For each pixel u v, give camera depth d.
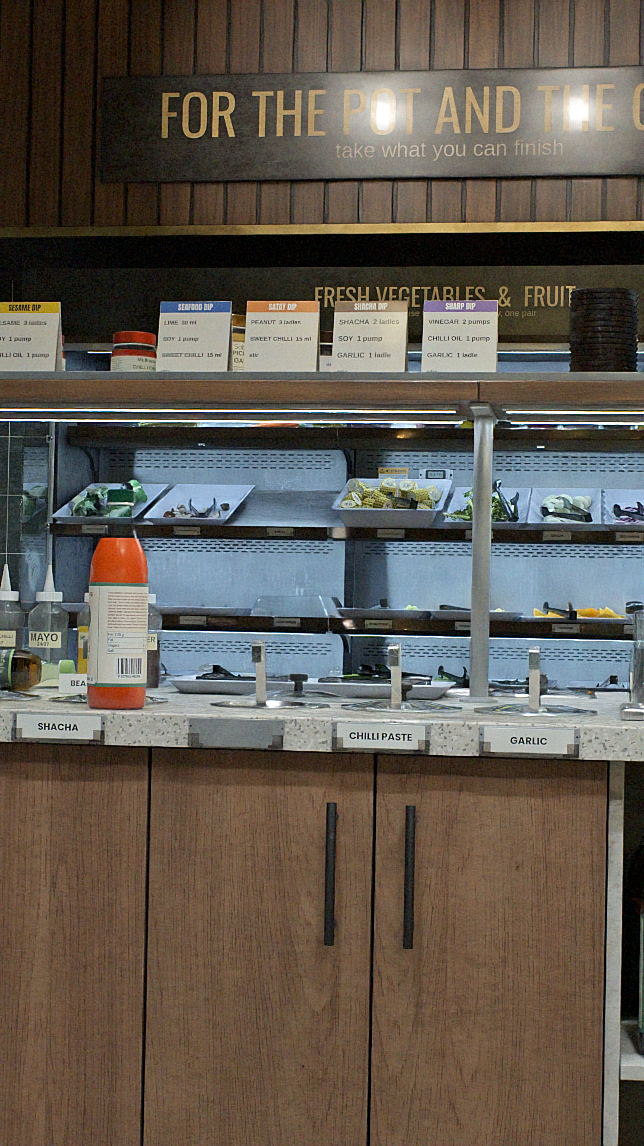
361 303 2.705
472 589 2.729
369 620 5.666
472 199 5.536
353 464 6.149
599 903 2.227
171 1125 2.295
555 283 5.367
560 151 5.482
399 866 2.262
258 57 5.638
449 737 2.237
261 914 2.285
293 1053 2.276
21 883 2.329
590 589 6.048
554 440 5.738
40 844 2.326
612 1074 2.240
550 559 6.068
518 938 2.240
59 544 5.888
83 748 2.321
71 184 5.710
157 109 5.658
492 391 2.603
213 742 2.275
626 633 5.559
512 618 5.611
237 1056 2.285
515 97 5.504
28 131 5.751
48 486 5.853
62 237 5.720
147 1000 2.303
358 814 2.270
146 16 5.690
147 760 2.309
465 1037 2.246
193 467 6.288
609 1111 2.240
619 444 5.710
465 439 5.777
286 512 5.907
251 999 2.284
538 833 2.239
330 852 2.230
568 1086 2.228
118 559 2.346
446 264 6.038
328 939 2.228
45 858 2.325
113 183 5.693
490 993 2.243
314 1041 2.272
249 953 2.286
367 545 6.154
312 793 2.279
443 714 2.385
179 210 5.663
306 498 6.097
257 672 2.431
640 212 5.486
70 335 5.562
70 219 5.709
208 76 5.638
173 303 2.745
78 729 2.296
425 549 6.127
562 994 2.231
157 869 2.304
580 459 6.061
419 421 2.821
